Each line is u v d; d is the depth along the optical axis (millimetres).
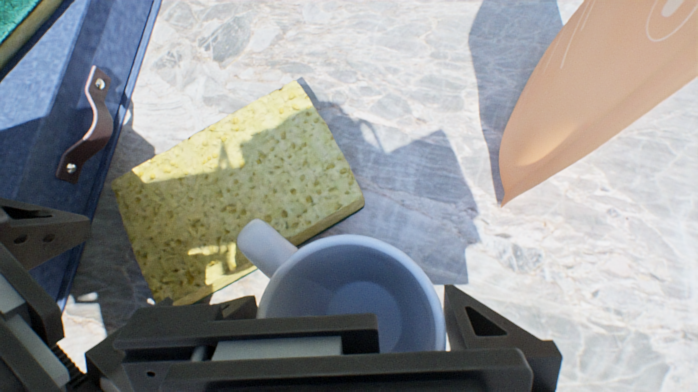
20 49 278
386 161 297
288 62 329
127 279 300
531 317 258
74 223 222
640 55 128
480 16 317
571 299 258
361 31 328
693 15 108
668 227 261
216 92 330
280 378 113
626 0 148
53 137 275
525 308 260
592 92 155
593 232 266
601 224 267
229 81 332
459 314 164
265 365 117
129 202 278
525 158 220
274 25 340
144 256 268
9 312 162
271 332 129
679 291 251
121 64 328
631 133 280
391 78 314
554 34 305
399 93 309
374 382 112
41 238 210
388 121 305
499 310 262
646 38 127
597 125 154
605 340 250
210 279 257
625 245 262
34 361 149
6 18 249
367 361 115
